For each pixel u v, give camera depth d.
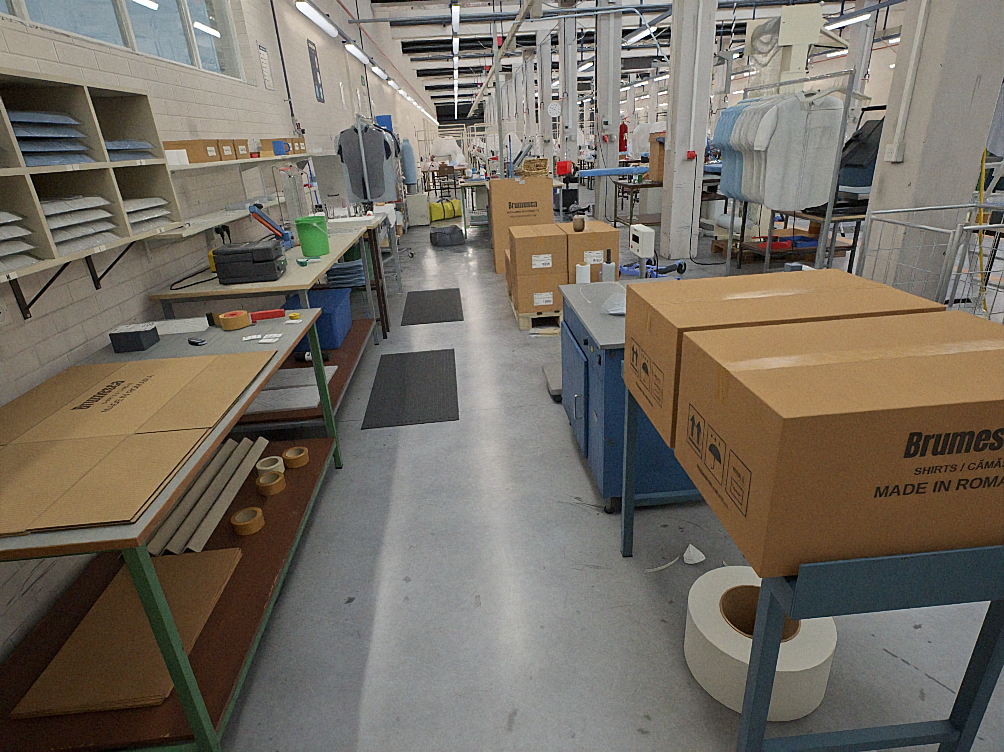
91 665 1.556
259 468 2.407
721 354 1.063
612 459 2.219
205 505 2.232
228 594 1.798
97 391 1.740
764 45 6.026
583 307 2.457
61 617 1.751
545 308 4.567
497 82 9.256
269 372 1.844
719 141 4.607
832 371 0.964
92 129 1.858
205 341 2.147
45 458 1.363
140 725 1.403
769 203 4.064
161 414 1.557
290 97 4.961
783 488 0.874
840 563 0.907
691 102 6.106
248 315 2.345
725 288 1.484
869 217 2.962
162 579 1.854
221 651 1.595
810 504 0.890
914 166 3.010
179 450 1.361
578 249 4.402
